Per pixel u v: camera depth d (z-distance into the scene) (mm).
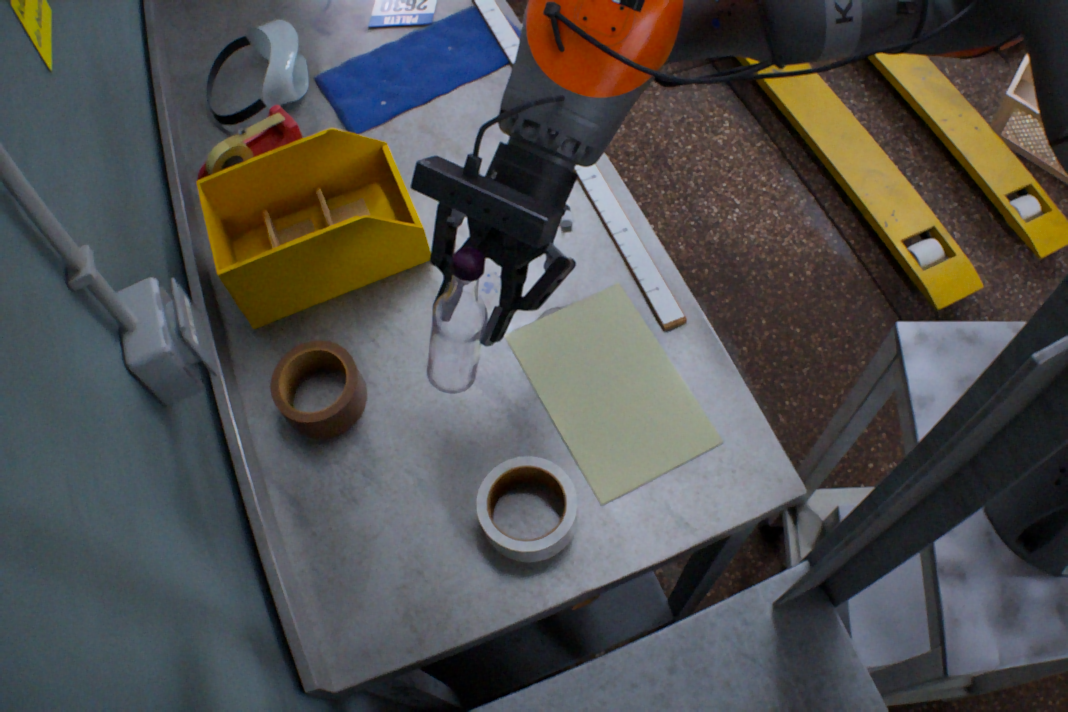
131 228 816
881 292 2031
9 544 354
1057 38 602
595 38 651
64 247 551
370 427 933
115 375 619
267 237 1053
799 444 1855
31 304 491
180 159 1094
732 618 442
